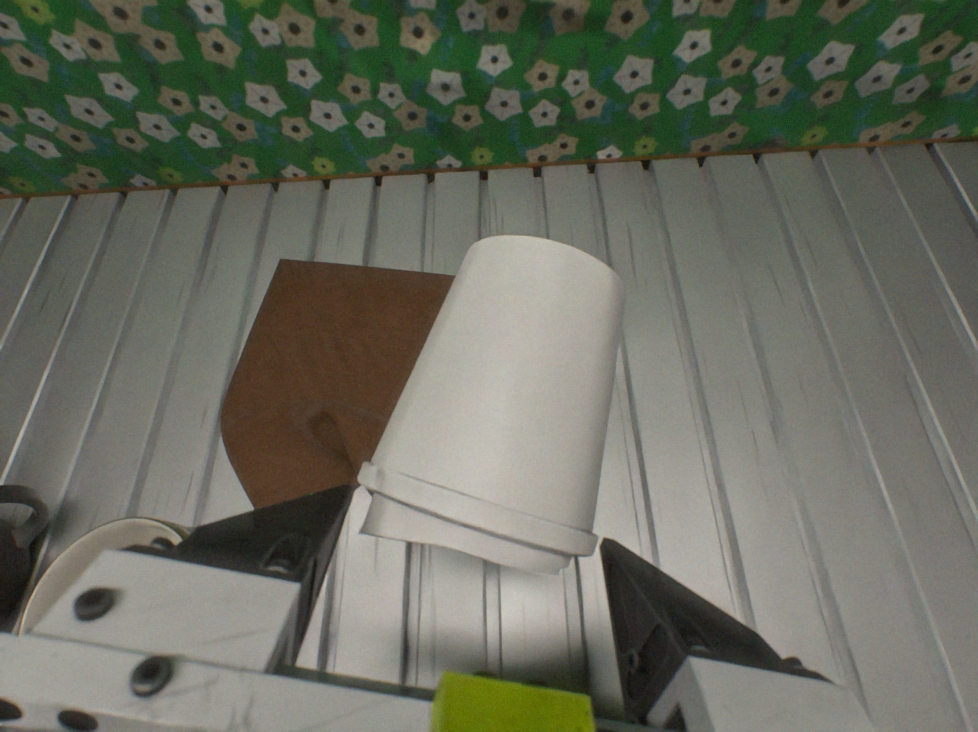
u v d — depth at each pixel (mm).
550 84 387
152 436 372
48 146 432
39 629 91
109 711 82
